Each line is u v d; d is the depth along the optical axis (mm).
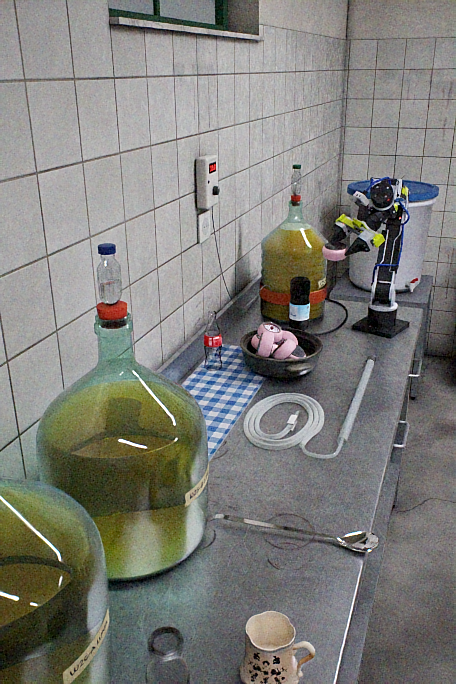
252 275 2425
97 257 1357
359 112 3636
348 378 1810
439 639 2035
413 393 3467
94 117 1280
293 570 1122
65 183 1215
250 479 1369
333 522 1239
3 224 1065
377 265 2077
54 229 1200
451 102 3463
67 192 1225
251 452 1465
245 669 893
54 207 1192
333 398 1702
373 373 1839
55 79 1148
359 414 1622
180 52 1608
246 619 1023
